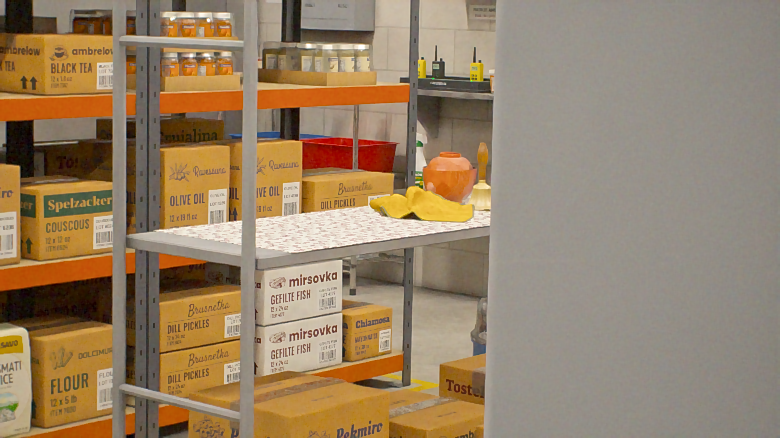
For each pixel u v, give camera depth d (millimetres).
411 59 5760
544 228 262
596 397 258
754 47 235
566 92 257
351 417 3541
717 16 239
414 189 3918
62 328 4886
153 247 3410
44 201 4672
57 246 4721
